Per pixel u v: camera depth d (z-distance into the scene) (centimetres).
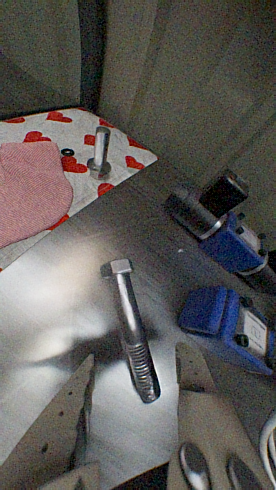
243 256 14.4
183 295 13.8
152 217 16.9
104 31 16.9
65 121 19.7
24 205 11.5
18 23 22.0
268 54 12.2
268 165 19.1
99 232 13.5
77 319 9.8
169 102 20.3
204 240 16.4
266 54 12.2
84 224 13.3
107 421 7.6
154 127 24.7
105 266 10.2
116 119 27.1
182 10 13.0
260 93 14.1
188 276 15.0
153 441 7.8
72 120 20.4
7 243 9.8
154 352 10.6
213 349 10.6
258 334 9.0
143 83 19.3
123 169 18.9
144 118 24.3
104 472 6.4
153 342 10.9
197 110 19.2
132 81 19.3
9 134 14.6
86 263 11.8
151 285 13.0
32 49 23.3
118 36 16.5
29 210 11.5
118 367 9.3
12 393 6.6
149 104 22.0
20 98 19.0
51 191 12.5
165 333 11.6
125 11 14.9
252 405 11.1
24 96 19.7
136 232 15.0
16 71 22.9
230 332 8.4
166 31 14.3
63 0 17.2
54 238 11.7
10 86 19.7
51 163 14.0
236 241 13.7
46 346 8.4
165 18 13.6
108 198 15.7
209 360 11.8
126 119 24.8
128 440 7.4
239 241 13.5
